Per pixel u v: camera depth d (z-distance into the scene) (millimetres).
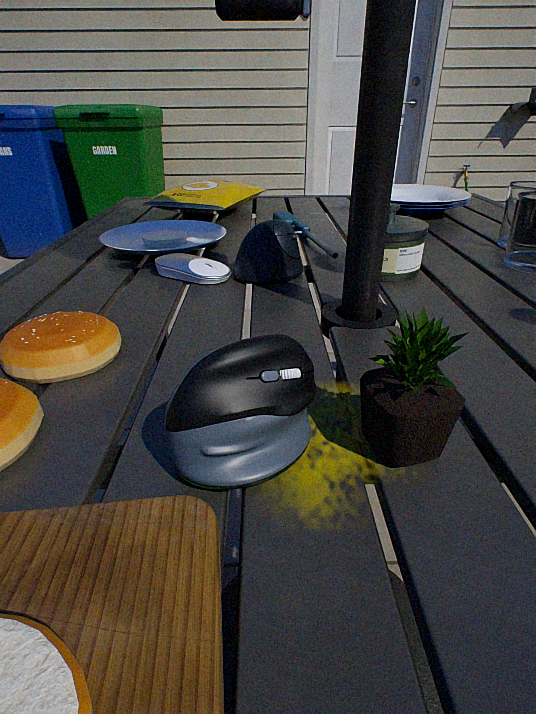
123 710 139
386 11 318
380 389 248
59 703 127
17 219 2935
